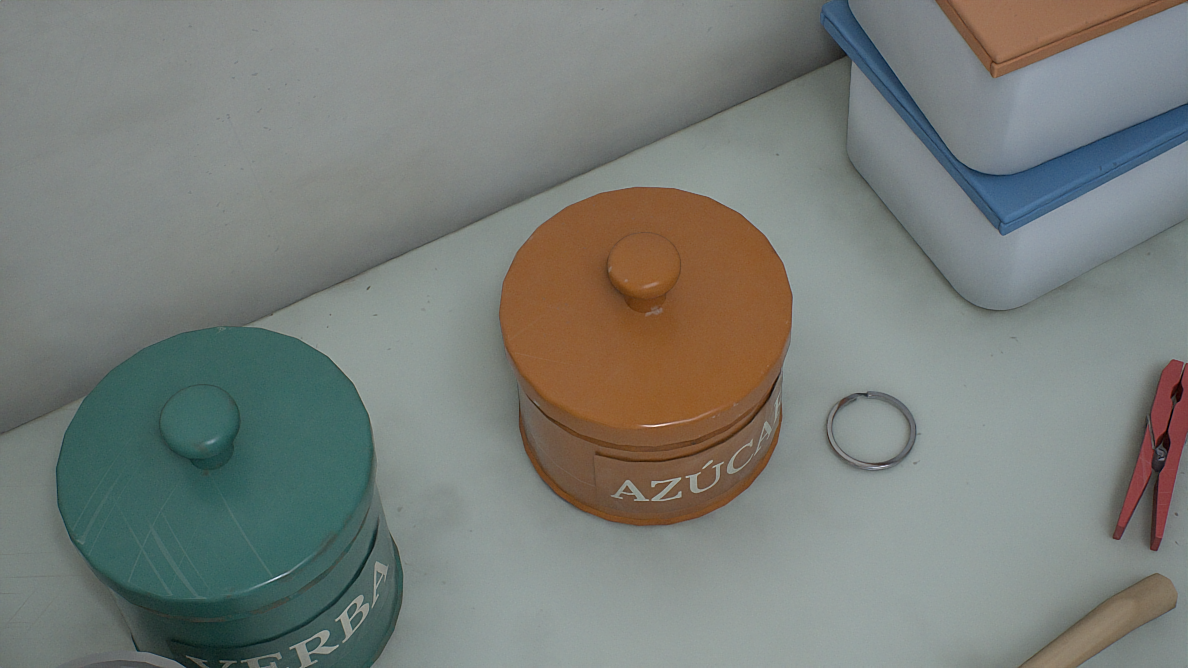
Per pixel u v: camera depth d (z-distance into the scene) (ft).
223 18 2.280
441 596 2.418
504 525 2.464
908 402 2.530
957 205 2.475
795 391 2.545
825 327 2.593
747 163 2.733
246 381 2.196
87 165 2.349
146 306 2.585
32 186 2.332
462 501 2.483
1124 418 2.506
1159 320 2.578
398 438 2.533
